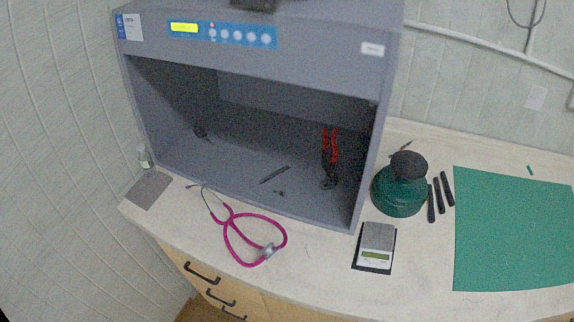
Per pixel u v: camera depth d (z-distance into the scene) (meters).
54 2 0.372
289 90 0.953
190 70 0.866
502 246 0.552
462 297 0.457
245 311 0.889
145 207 0.640
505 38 0.694
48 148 0.424
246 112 1.017
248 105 1.051
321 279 0.535
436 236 0.618
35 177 0.380
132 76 0.628
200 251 0.572
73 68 0.476
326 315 0.581
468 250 0.564
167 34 0.495
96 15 0.506
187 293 1.082
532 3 0.597
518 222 0.607
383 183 0.697
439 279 0.511
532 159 0.829
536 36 0.641
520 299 0.400
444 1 0.718
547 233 0.544
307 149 0.865
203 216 0.660
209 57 0.489
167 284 0.925
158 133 0.770
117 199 0.671
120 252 0.672
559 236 0.519
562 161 0.771
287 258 0.580
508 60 0.722
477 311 0.414
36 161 0.386
